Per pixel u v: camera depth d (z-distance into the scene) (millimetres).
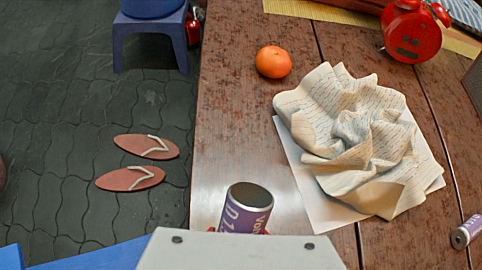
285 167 383
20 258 251
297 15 560
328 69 420
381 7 578
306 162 365
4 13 1425
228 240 168
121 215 918
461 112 493
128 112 1131
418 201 331
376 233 348
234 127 406
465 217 371
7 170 909
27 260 755
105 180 956
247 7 556
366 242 341
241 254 154
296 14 561
